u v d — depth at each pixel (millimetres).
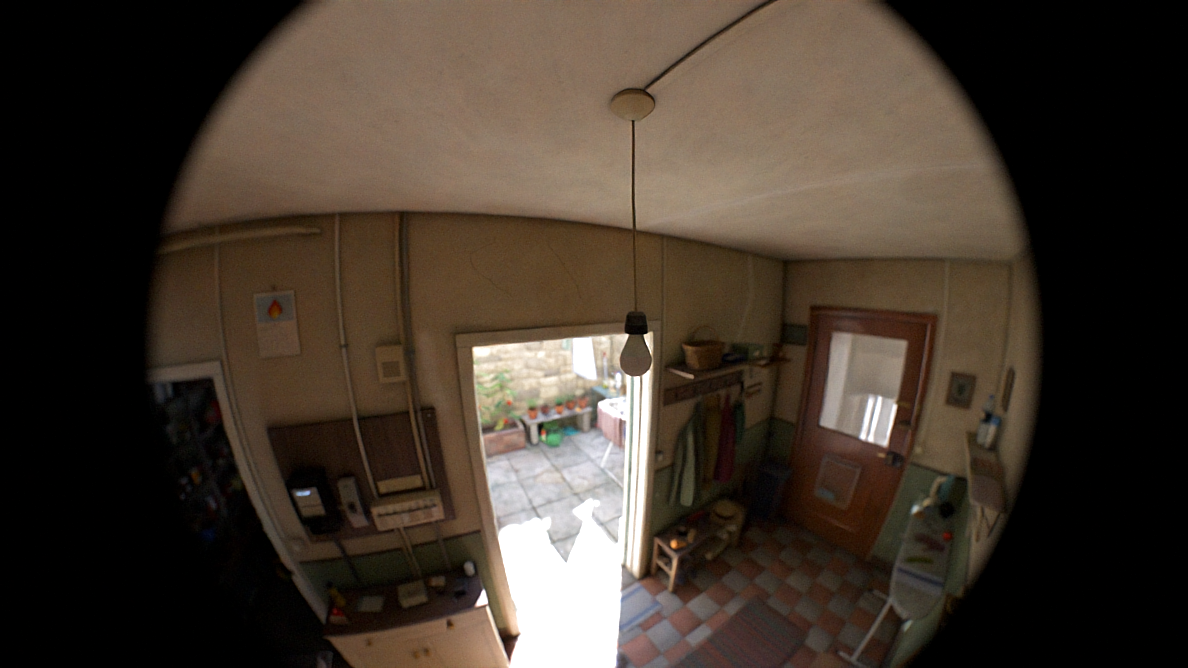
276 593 1262
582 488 3319
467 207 1049
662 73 368
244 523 1395
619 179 843
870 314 1802
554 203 1077
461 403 1225
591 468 3754
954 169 389
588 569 2148
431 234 1068
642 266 1609
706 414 2023
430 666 969
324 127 383
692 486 1930
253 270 727
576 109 478
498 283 1238
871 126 380
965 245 901
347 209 855
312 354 892
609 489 3294
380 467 1053
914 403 1560
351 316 957
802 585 1705
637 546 1994
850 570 1695
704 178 800
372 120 412
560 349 4777
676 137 575
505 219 1208
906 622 973
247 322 737
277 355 812
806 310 2298
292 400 861
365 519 987
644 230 1559
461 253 1141
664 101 445
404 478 1109
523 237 1261
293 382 860
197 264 582
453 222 1103
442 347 1156
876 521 1709
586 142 612
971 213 560
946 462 1281
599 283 1488
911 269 1494
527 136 572
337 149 473
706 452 2036
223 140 270
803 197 847
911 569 878
